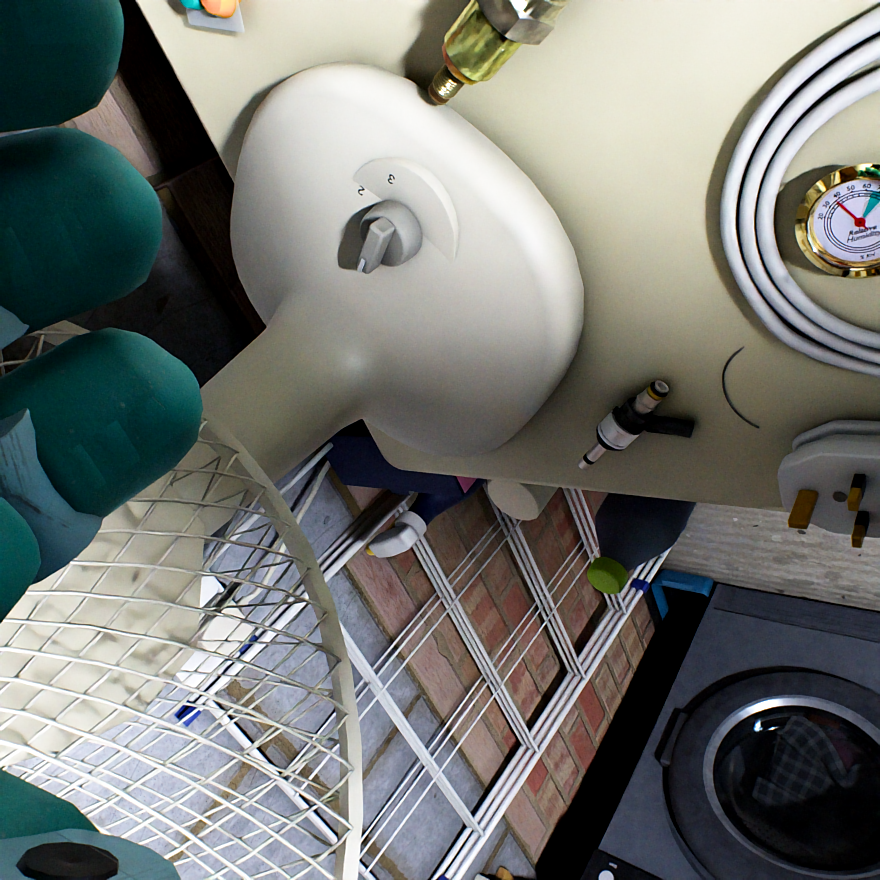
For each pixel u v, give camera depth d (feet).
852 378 0.973
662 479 1.313
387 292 1.158
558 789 4.885
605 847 4.153
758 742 5.036
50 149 0.252
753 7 0.766
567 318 1.094
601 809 5.407
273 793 3.036
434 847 3.889
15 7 0.196
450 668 3.906
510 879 4.363
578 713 5.037
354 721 0.820
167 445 0.287
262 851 3.007
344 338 1.204
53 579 0.789
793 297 0.928
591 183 1.015
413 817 3.740
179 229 2.222
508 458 1.542
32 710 0.705
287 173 1.164
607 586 2.072
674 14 0.814
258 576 2.512
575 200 1.047
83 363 0.270
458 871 3.810
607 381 1.236
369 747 3.461
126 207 0.264
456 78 0.957
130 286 0.287
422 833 3.804
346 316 1.208
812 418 1.050
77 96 0.223
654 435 1.254
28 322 0.259
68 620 0.651
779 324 0.969
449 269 1.091
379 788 3.531
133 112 2.424
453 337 1.163
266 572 2.536
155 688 0.744
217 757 2.817
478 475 1.652
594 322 1.170
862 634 4.609
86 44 0.213
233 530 0.788
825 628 4.763
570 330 1.111
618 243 1.052
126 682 0.742
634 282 1.078
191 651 0.771
